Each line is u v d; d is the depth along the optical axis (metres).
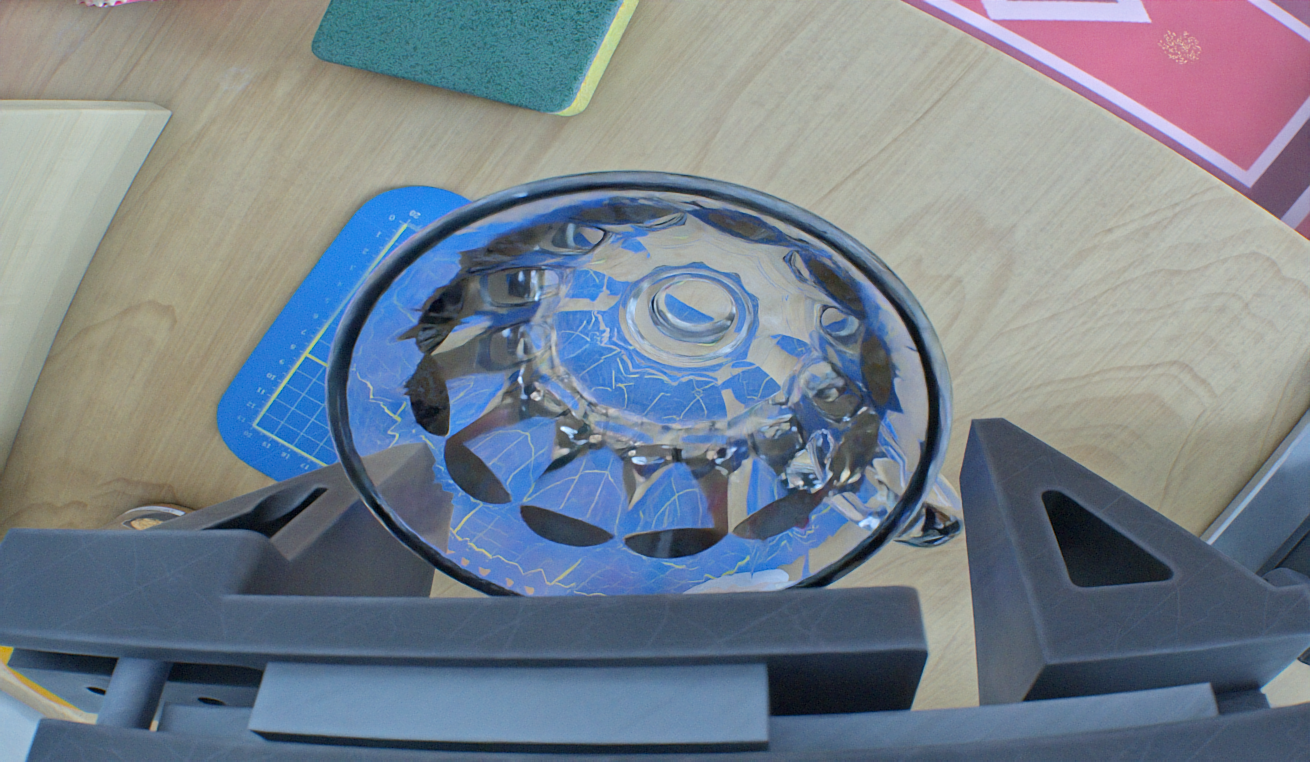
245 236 0.369
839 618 0.073
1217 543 0.364
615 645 0.073
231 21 0.335
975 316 0.350
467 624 0.076
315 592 0.096
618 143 0.340
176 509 0.412
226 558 0.083
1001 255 0.340
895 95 0.323
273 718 0.072
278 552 0.089
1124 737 0.061
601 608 0.076
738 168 0.339
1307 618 0.090
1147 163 0.320
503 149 0.345
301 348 0.383
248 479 0.413
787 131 0.332
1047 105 0.317
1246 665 0.095
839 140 0.331
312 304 0.375
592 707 0.071
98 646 0.077
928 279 0.347
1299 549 0.350
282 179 0.358
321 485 0.115
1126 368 0.351
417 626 0.076
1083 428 0.362
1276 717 0.060
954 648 0.407
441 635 0.075
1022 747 0.061
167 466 0.416
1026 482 0.113
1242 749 0.058
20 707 0.418
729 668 0.073
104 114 0.308
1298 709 0.060
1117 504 0.108
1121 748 0.060
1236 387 0.348
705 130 0.335
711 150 0.338
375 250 0.363
